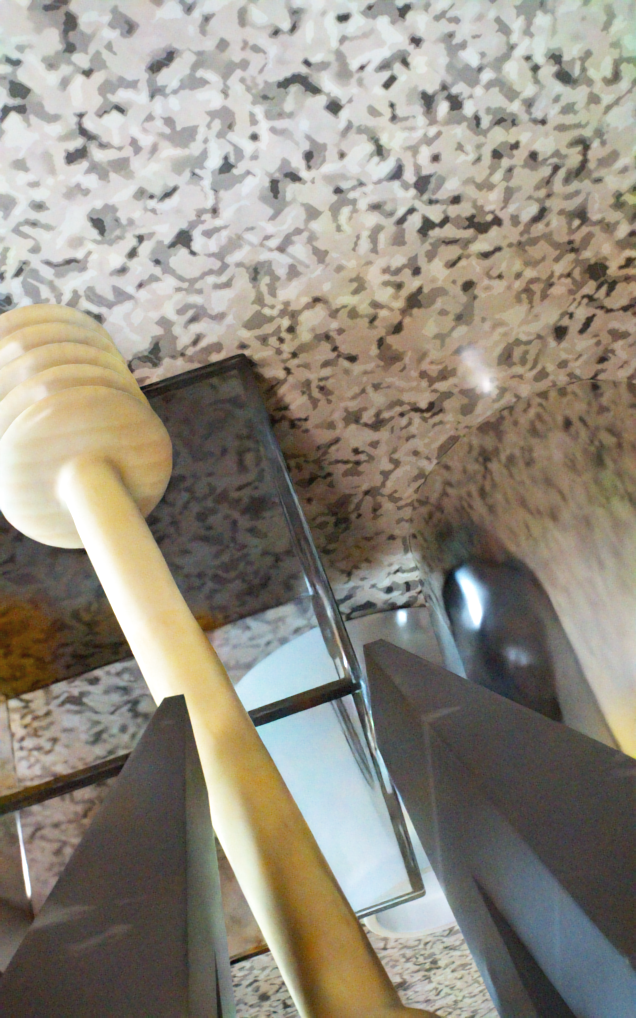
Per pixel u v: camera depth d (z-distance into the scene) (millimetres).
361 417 250
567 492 234
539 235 229
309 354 234
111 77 186
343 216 215
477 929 84
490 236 226
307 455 253
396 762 93
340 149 205
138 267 211
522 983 77
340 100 199
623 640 209
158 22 182
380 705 92
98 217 202
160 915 68
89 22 179
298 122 200
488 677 229
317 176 208
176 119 193
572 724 208
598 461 237
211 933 79
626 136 219
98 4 178
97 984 64
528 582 227
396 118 204
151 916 68
